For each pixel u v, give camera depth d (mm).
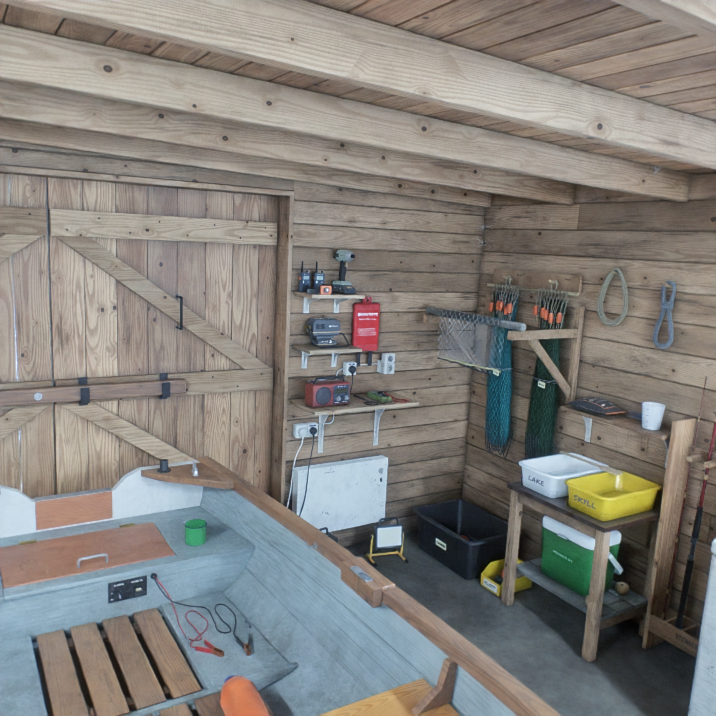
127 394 3348
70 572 2442
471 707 1742
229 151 2624
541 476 3299
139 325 3396
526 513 4049
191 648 2310
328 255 3716
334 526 3941
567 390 3646
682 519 3175
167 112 2477
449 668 1776
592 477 3269
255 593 2616
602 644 3229
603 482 3314
